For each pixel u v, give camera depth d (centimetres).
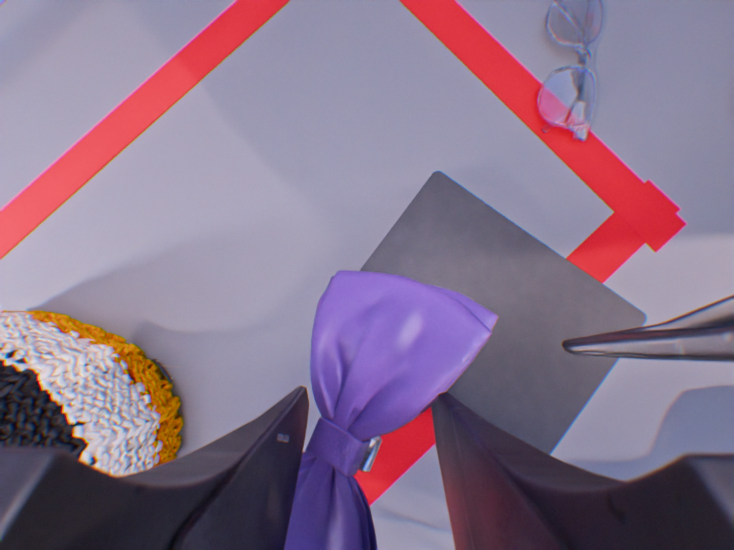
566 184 37.0
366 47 39.2
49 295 38.7
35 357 27.1
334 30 39.5
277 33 39.8
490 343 34.5
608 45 38.0
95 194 39.4
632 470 34.6
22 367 25.9
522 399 34.0
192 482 6.2
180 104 39.7
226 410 36.9
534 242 35.2
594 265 36.3
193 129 39.4
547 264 34.9
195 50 40.1
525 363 34.2
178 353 37.6
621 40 37.9
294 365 36.9
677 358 9.8
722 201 36.2
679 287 35.7
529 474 7.1
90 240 39.0
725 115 36.8
